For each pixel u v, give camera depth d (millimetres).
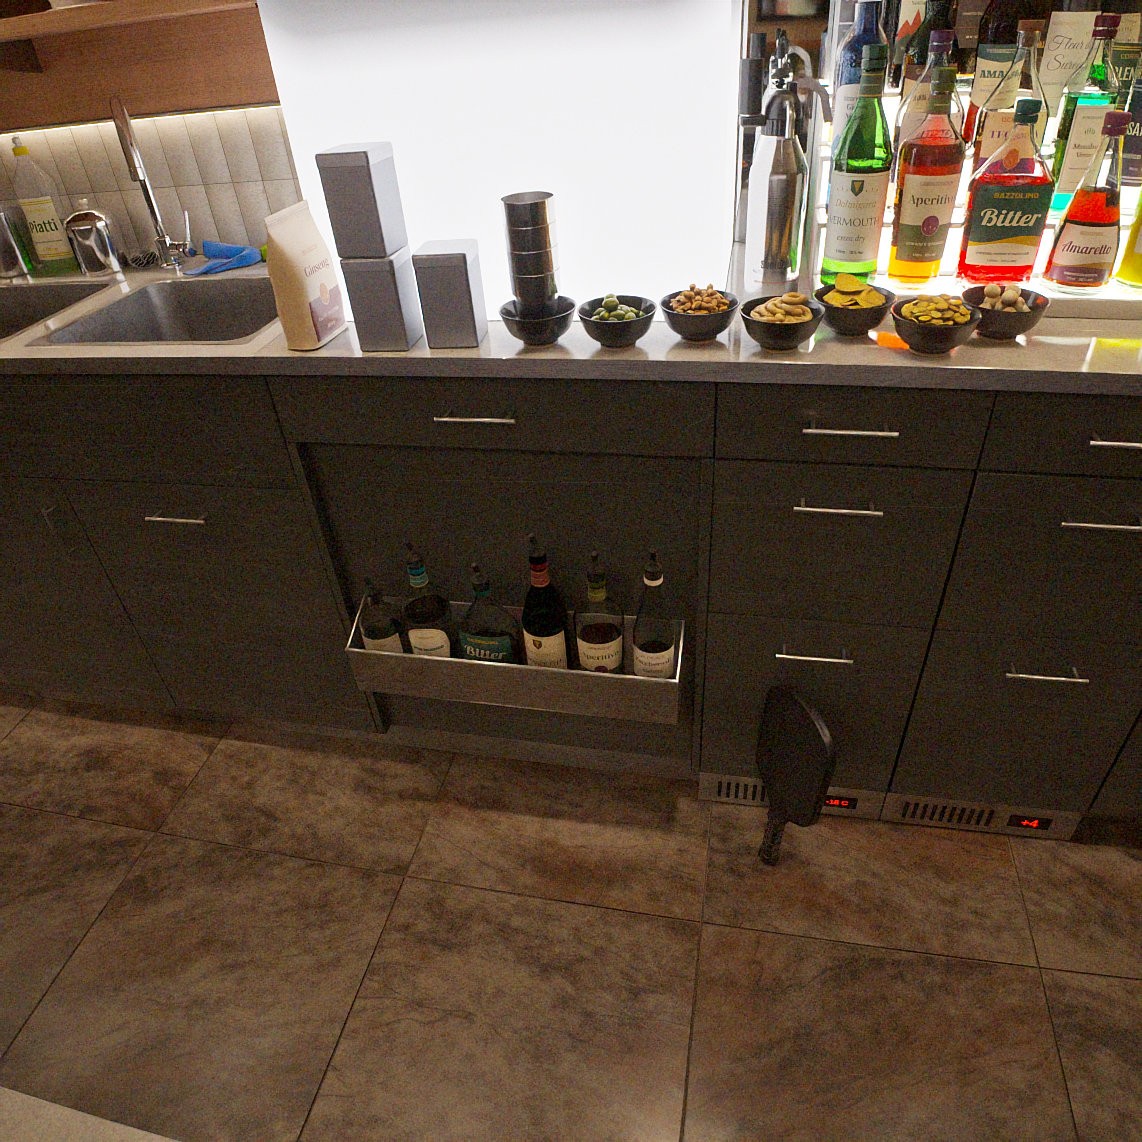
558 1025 1336
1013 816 1524
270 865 1629
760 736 1493
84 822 1745
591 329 1098
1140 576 1152
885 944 1407
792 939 1429
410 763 1827
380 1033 1343
